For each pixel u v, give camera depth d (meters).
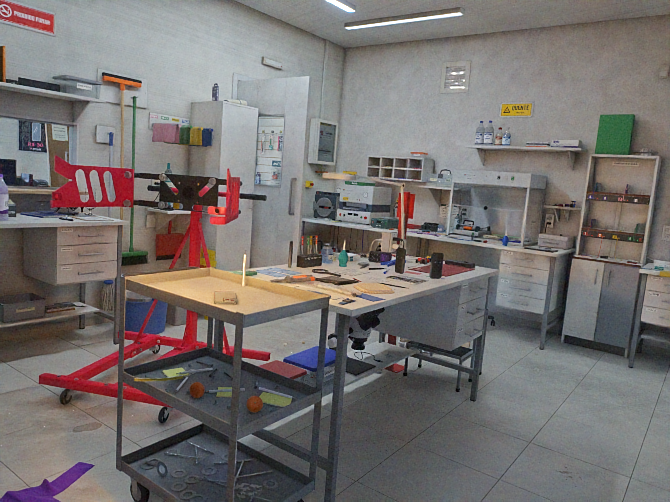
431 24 4.911
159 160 4.275
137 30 3.967
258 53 4.975
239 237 4.558
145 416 2.620
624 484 2.335
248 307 1.713
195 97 4.471
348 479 2.206
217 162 4.289
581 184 4.625
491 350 4.148
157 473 1.920
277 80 4.530
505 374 3.626
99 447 2.304
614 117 4.318
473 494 2.169
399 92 5.644
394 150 5.721
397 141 5.693
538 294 4.259
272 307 1.737
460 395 3.198
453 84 5.264
